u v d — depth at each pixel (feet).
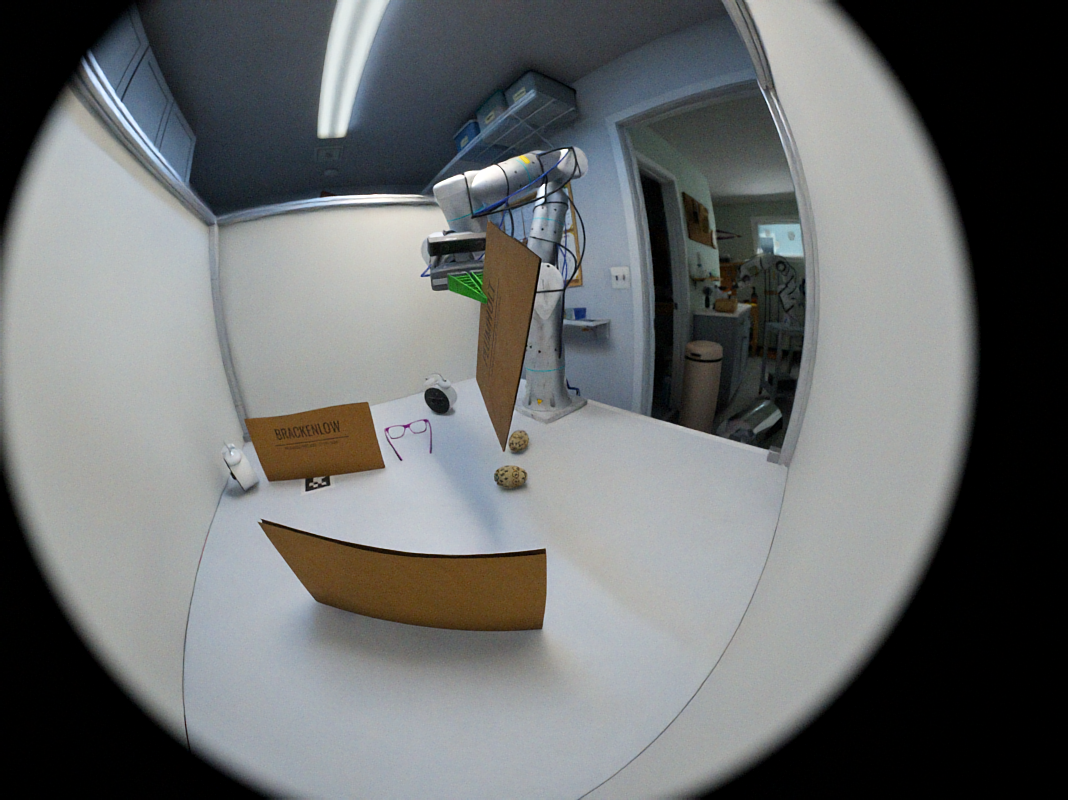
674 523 1.128
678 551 0.947
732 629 0.430
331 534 1.330
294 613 0.744
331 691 0.411
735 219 10.320
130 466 0.567
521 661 0.618
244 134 3.294
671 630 0.571
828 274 0.625
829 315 0.644
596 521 1.313
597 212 4.475
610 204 4.198
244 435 2.460
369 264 3.261
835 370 0.512
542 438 2.315
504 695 0.477
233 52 1.301
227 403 2.250
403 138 5.630
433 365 3.891
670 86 2.428
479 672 0.584
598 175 4.204
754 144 4.251
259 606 0.711
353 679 0.495
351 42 2.085
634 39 2.258
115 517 0.323
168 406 1.111
